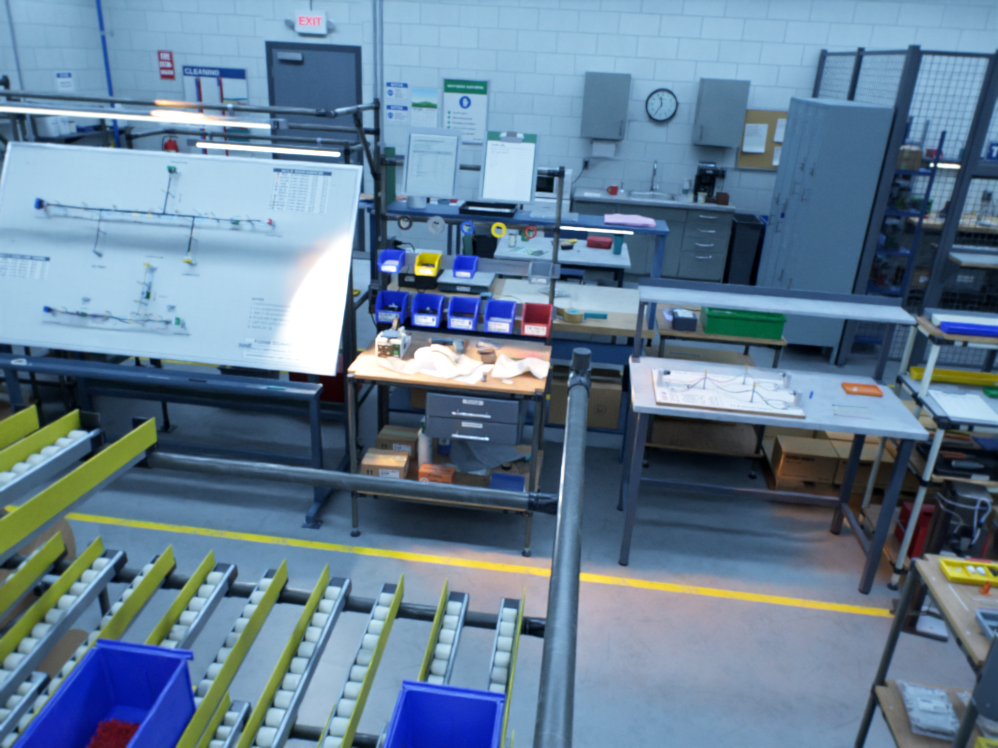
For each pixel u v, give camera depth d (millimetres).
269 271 3597
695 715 2793
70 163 3757
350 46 8039
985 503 3010
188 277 3627
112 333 3621
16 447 1188
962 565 2182
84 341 3627
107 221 3699
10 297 3689
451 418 3399
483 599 3328
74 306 3655
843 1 7329
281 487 4083
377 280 3933
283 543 3626
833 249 5871
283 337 3549
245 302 3587
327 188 3629
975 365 6061
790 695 2906
